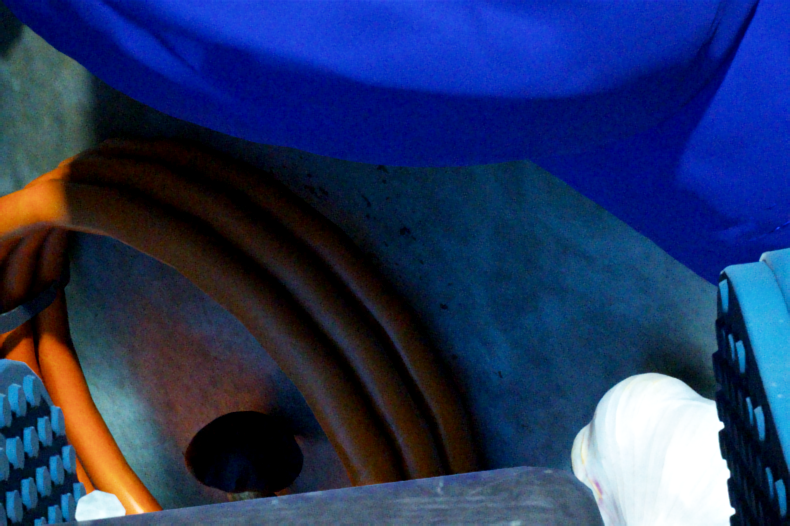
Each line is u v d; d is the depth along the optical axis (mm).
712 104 360
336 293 505
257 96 324
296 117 329
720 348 157
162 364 619
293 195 520
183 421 628
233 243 508
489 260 492
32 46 579
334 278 511
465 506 82
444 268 505
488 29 312
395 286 522
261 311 496
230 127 349
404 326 509
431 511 82
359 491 84
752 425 140
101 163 535
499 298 496
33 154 608
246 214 510
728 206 383
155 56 320
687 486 429
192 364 608
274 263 504
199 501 646
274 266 503
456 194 488
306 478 597
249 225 507
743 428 151
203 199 512
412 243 508
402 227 508
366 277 510
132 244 513
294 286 502
